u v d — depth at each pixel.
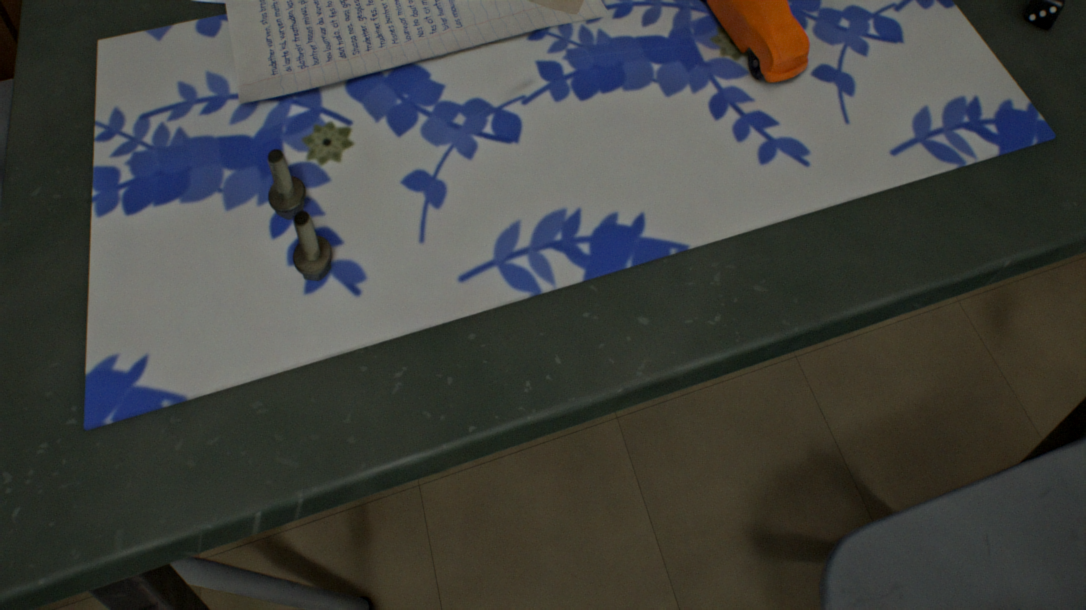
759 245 0.361
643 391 0.328
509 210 0.365
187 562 0.749
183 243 0.350
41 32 0.419
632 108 0.399
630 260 0.352
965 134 0.396
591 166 0.379
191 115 0.389
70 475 0.298
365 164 0.376
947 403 1.144
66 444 0.304
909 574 0.550
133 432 0.307
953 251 0.362
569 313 0.340
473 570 1.007
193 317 0.331
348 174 0.373
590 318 0.339
